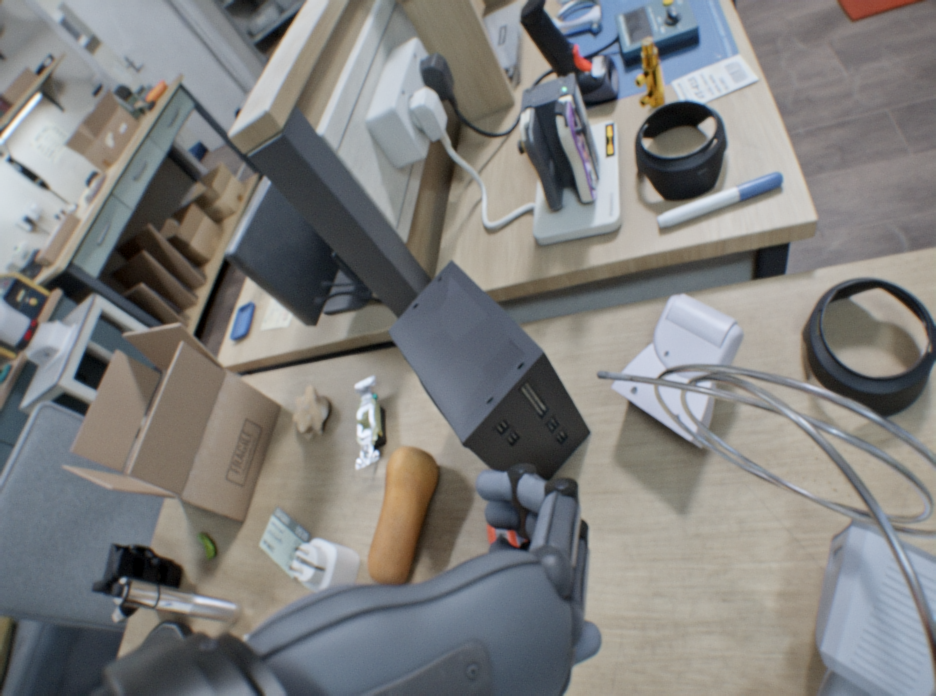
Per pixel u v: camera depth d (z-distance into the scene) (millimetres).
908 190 1047
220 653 75
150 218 2751
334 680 84
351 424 609
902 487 298
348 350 742
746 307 422
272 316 807
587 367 480
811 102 1309
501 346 353
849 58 1305
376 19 538
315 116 441
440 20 587
